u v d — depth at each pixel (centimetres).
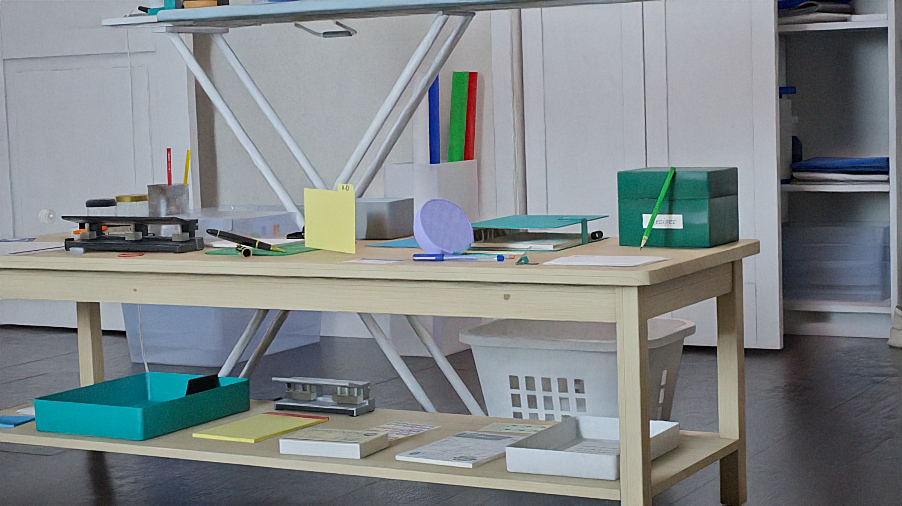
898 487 301.7
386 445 292.0
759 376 418.5
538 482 262.5
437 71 350.6
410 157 495.2
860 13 499.7
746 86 448.0
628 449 254.5
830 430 352.1
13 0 543.1
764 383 408.7
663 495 301.9
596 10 466.7
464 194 474.3
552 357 322.5
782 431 352.7
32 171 546.5
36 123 543.5
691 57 454.6
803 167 479.3
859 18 467.8
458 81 470.3
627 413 254.0
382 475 276.4
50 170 542.4
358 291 275.8
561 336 354.0
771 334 450.6
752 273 452.2
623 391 253.9
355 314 508.5
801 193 513.7
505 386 329.2
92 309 357.6
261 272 280.4
